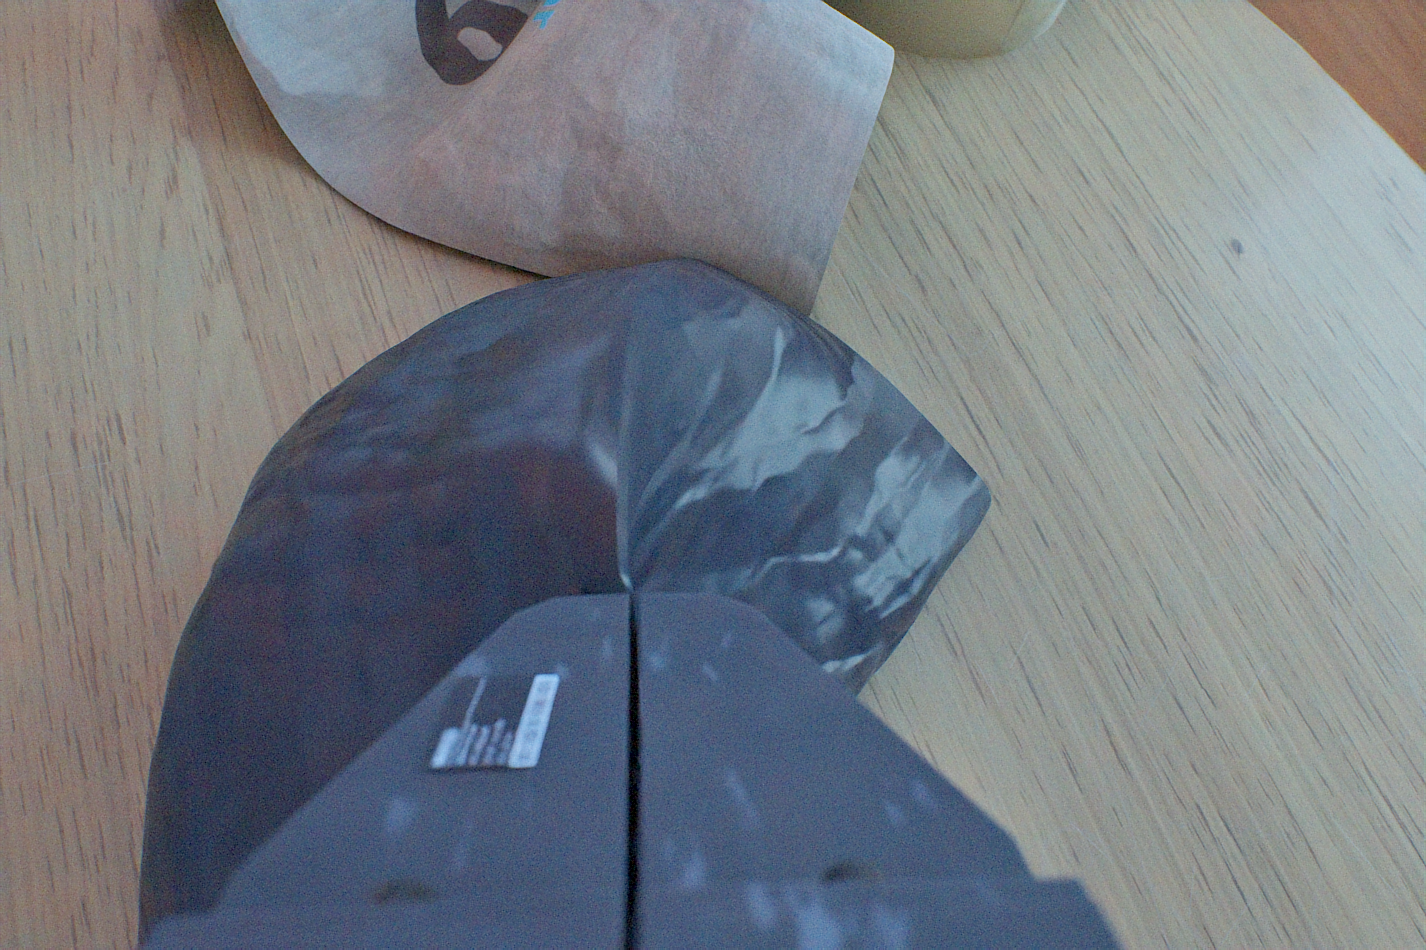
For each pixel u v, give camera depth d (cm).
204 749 18.3
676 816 10.8
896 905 8.6
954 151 36.4
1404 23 128.7
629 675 14.8
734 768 11.6
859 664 26.7
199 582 27.5
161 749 18.6
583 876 10.0
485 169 31.0
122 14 34.1
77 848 24.8
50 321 29.8
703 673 13.6
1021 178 36.4
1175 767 29.0
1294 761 29.5
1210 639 30.6
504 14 35.9
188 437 29.0
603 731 12.3
